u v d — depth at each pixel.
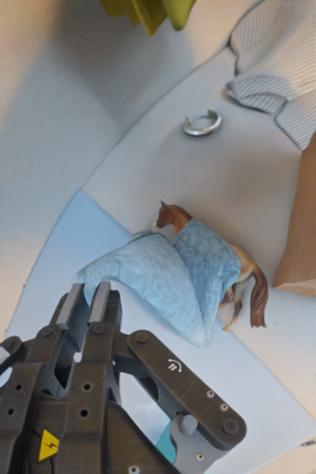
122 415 0.063
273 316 0.325
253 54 0.186
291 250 0.248
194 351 0.370
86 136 0.262
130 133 0.304
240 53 0.195
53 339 0.078
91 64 0.145
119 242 0.359
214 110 0.241
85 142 0.272
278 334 0.329
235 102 0.245
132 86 0.218
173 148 0.296
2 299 0.412
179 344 0.374
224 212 0.307
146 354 0.078
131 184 0.331
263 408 0.359
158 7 0.069
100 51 0.133
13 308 0.468
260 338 0.338
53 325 0.083
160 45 0.162
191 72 0.241
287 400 0.345
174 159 0.302
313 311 0.306
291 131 0.237
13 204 0.267
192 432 0.065
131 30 0.121
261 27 0.145
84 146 0.279
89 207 0.358
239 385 0.362
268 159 0.265
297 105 0.209
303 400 0.340
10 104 0.129
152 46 0.159
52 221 0.375
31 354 0.071
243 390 0.362
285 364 0.336
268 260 0.308
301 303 0.309
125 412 0.066
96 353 0.076
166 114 0.279
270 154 0.262
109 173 0.335
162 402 0.082
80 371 0.064
